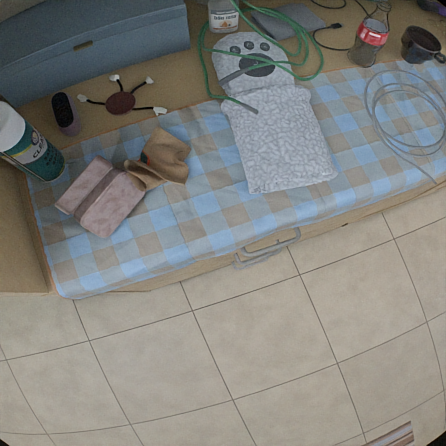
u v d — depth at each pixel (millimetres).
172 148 519
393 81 592
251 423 1214
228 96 526
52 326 1298
